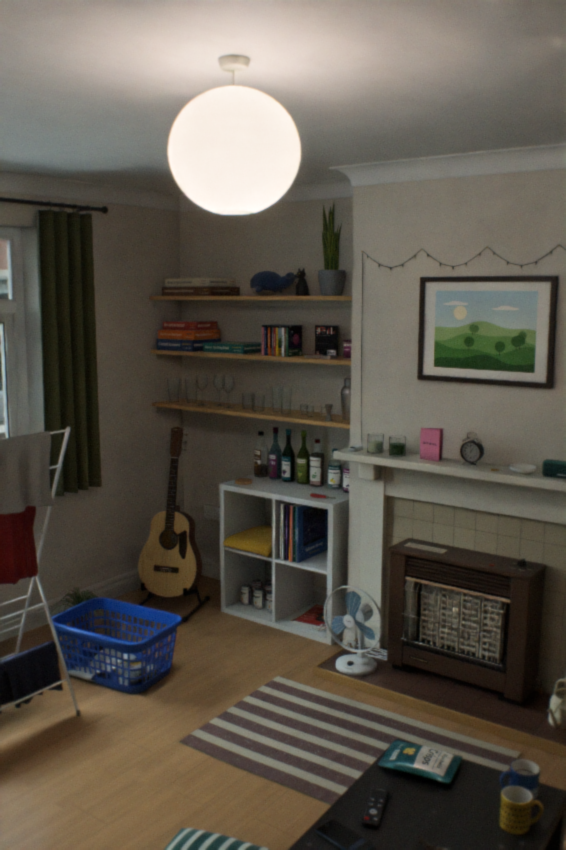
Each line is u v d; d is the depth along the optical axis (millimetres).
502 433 3594
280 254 4631
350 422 4073
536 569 3457
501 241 3485
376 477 3916
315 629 4359
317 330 4426
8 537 3262
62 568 4576
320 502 4168
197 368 5130
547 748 3204
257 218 4697
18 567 3328
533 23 1779
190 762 3152
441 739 3305
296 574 4592
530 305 3430
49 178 4147
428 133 3036
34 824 2755
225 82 2314
